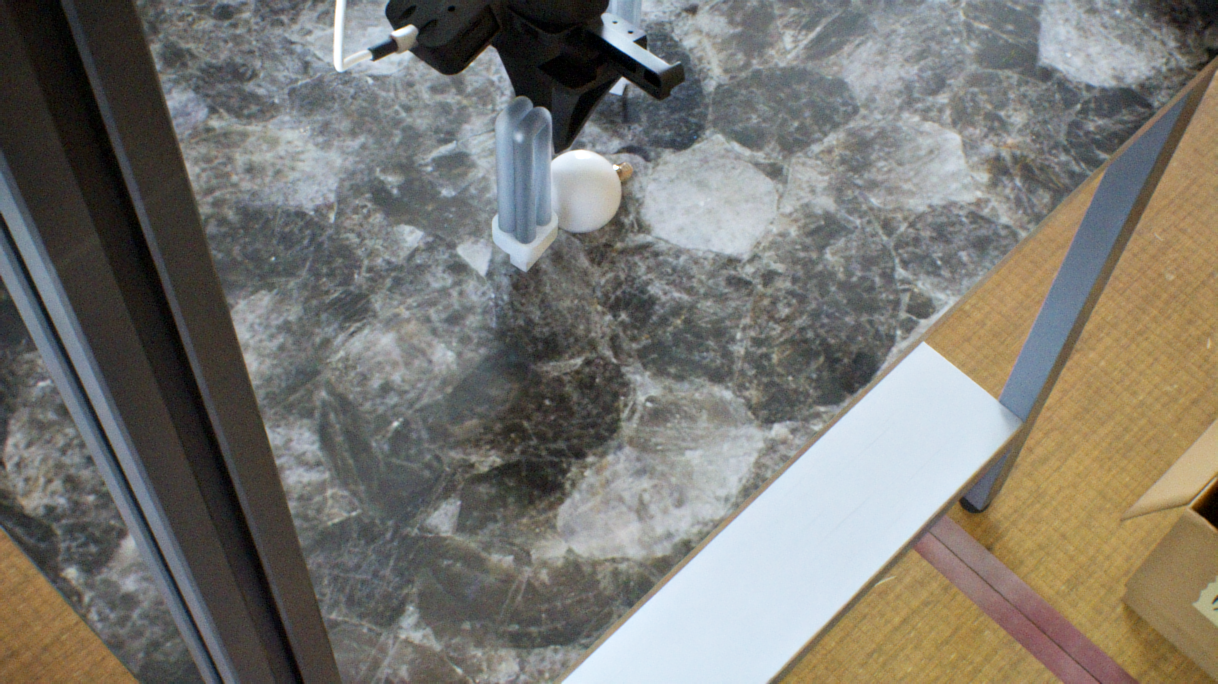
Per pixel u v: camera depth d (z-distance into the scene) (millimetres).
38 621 1816
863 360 1068
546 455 1026
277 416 1033
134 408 452
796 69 1184
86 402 480
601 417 1041
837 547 1642
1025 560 1893
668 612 1603
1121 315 2061
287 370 1050
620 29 935
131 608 968
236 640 598
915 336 1078
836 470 1684
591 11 918
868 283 1097
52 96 366
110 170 394
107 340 423
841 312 1085
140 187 394
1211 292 2083
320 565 986
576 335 1070
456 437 1030
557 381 1052
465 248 1100
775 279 1096
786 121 1161
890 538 1649
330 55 1176
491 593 981
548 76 924
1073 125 1168
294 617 623
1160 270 2097
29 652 1799
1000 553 1896
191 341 452
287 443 1024
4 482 1005
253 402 498
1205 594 1685
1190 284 2088
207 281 439
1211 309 2071
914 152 1152
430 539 996
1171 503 1709
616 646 1584
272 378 1046
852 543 1645
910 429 1710
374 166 1130
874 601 1862
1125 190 1395
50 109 356
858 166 1144
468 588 982
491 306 1078
